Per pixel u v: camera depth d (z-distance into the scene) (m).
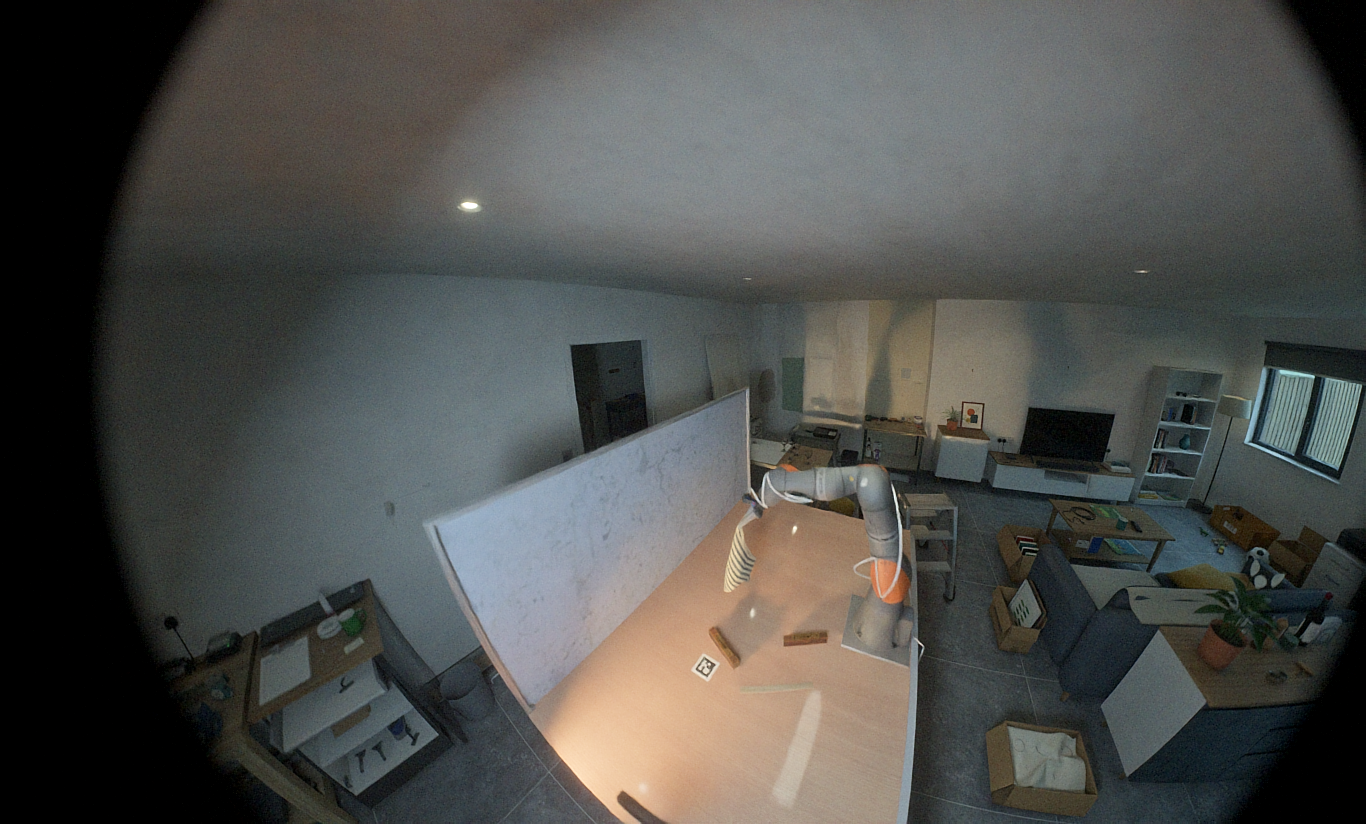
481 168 0.480
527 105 0.345
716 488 1.889
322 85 0.166
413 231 0.692
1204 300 1.332
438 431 1.329
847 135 0.481
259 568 0.518
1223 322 1.748
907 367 3.830
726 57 0.310
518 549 0.779
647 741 0.699
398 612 1.035
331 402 0.868
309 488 0.763
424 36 0.181
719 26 0.261
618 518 1.158
